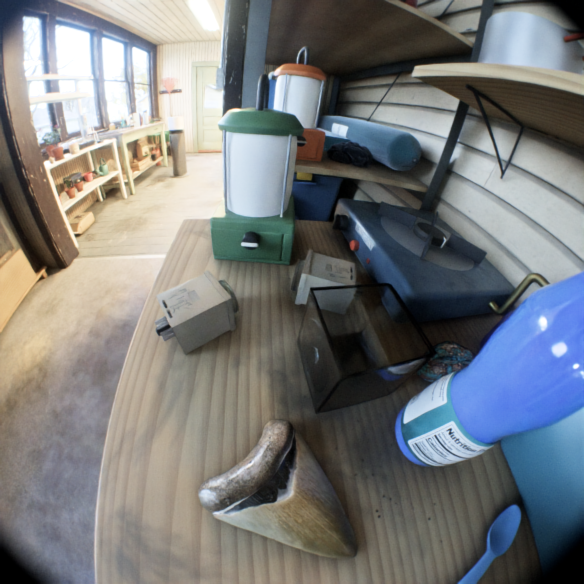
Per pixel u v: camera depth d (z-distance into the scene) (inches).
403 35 11.09
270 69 33.64
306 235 15.30
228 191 10.36
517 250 11.07
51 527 12.62
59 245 50.85
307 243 14.52
